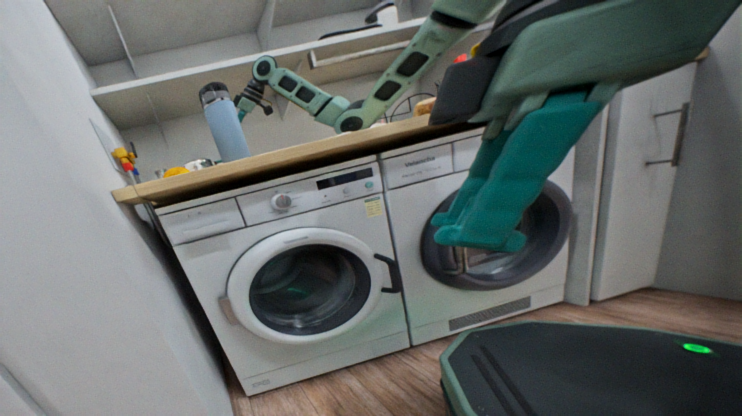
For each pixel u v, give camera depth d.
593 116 0.089
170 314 0.487
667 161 0.570
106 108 0.786
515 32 0.102
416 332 0.713
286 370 0.688
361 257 0.566
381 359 0.725
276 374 0.687
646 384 0.328
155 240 0.683
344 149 0.544
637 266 0.691
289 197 0.523
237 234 0.556
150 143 1.017
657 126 0.573
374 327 0.684
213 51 0.957
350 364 0.714
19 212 0.311
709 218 0.612
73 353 0.375
